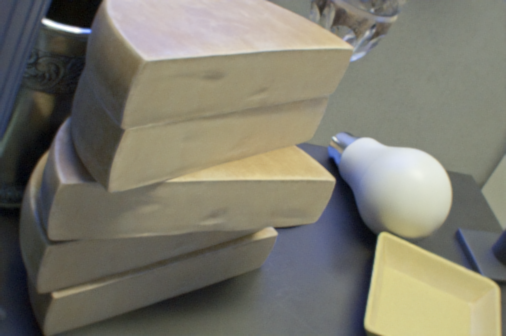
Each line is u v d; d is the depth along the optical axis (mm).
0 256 346
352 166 483
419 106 1000
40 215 298
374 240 470
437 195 441
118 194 288
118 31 255
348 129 1002
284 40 312
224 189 317
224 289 388
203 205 316
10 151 346
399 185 439
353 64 933
